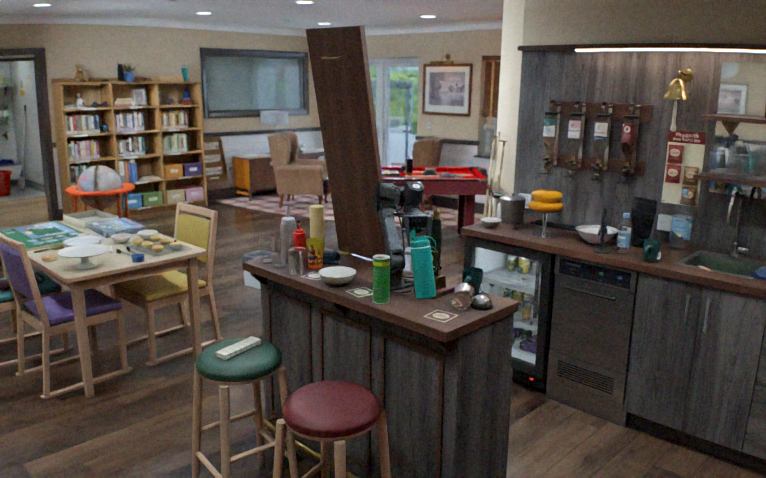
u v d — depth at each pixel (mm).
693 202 3524
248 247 6997
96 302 3881
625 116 3575
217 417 3513
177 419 3486
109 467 3034
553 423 3498
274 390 3176
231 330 4711
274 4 6696
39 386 3804
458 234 7712
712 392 3088
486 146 8720
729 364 3011
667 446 3280
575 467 3101
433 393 2426
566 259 3521
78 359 4181
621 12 3676
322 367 2865
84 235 4138
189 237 4451
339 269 2773
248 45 9596
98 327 4732
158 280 4321
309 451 2897
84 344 3608
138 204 8485
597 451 3237
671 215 3633
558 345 3654
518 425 3472
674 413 3239
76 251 3640
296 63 10371
